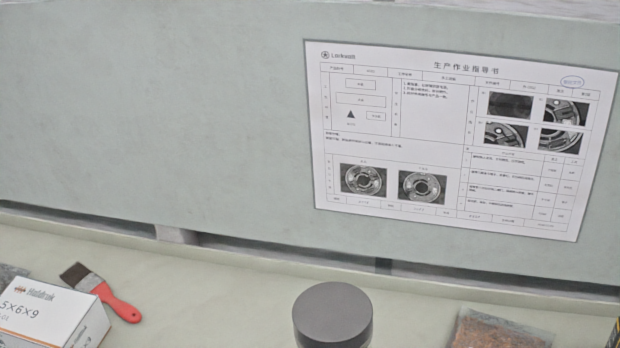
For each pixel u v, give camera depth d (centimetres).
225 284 80.1
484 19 52.6
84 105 72.1
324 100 62.4
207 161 72.0
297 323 50.8
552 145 58.0
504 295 72.2
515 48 53.3
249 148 69.1
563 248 65.2
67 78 70.3
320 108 63.1
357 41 57.5
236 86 64.5
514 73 54.7
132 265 84.1
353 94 61.1
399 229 70.2
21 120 76.9
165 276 82.0
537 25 51.4
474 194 64.2
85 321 69.4
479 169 62.2
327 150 66.1
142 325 75.2
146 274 82.5
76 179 80.7
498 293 72.3
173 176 75.1
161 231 83.0
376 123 62.4
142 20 62.6
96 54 66.9
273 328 73.6
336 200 70.0
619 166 57.1
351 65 59.1
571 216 62.3
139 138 72.8
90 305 70.4
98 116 72.6
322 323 50.6
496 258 68.8
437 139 61.5
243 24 59.7
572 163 58.5
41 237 90.1
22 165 82.4
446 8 53.1
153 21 62.3
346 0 55.6
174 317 76.0
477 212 65.5
